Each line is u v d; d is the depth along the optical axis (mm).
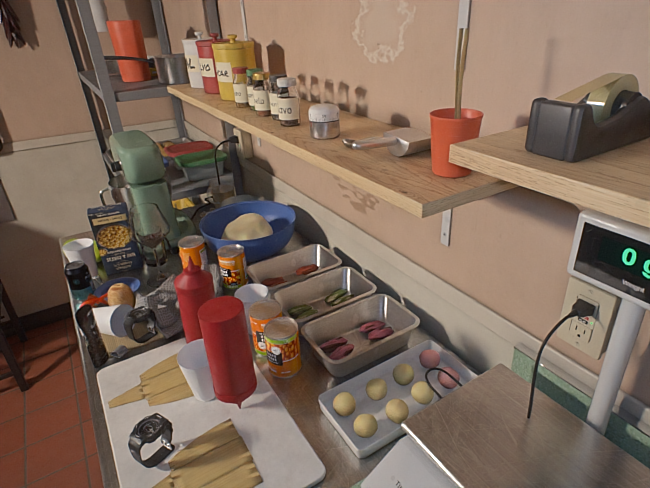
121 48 1758
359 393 921
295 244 1515
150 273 1379
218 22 1684
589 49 607
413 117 936
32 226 2396
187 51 1509
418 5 840
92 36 1494
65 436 1924
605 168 432
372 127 979
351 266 1349
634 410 689
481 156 490
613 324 659
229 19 1611
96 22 2079
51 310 2601
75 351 2402
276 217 1553
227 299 802
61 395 2130
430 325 1090
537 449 642
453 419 691
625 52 572
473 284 922
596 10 587
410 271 1082
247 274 1299
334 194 1314
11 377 2250
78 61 2205
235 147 1899
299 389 940
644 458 679
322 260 1359
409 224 1049
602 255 593
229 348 773
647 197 368
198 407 894
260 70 1133
